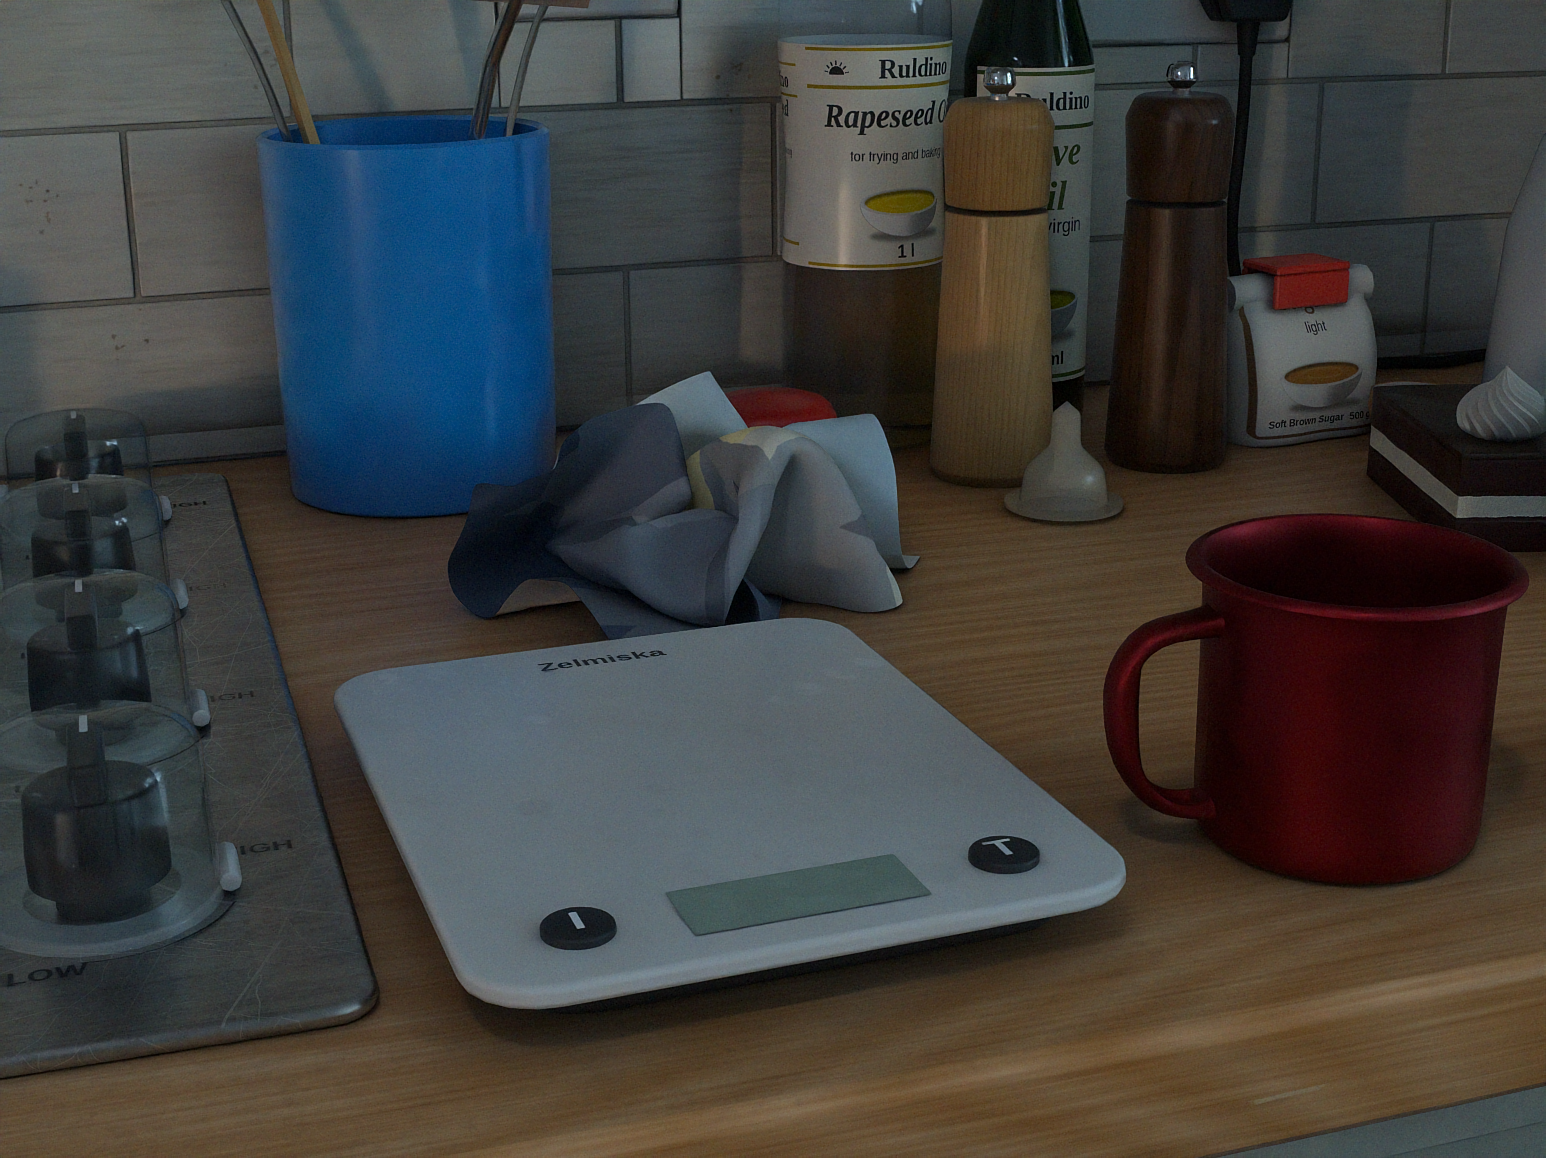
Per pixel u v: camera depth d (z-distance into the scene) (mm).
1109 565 825
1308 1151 564
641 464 791
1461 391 924
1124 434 957
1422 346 1183
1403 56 1124
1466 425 843
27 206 931
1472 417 839
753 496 734
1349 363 1002
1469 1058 518
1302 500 911
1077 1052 482
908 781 577
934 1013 497
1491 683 552
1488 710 555
